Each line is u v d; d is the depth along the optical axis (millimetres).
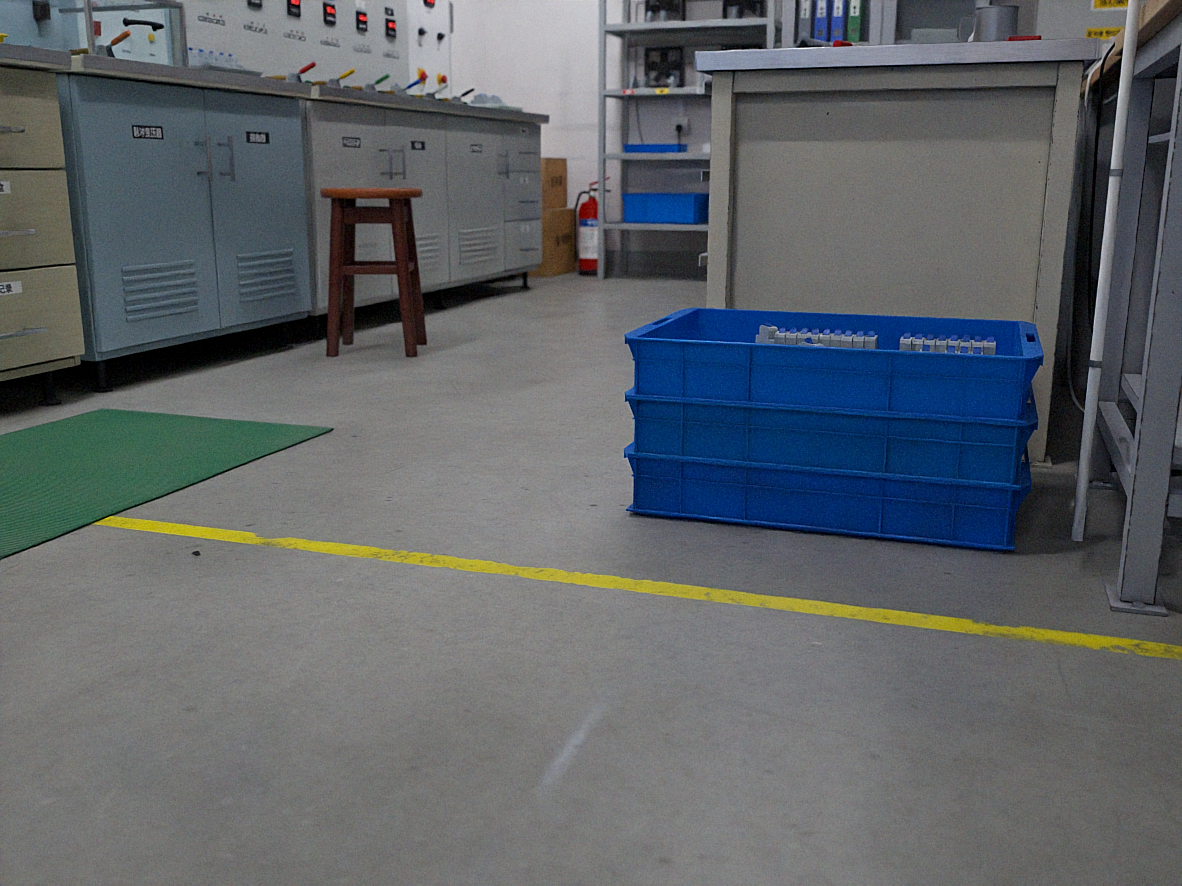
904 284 2153
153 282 2843
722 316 2085
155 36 3408
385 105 3779
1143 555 1400
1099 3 4942
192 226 2966
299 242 3431
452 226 4398
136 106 2741
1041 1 5013
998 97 2030
